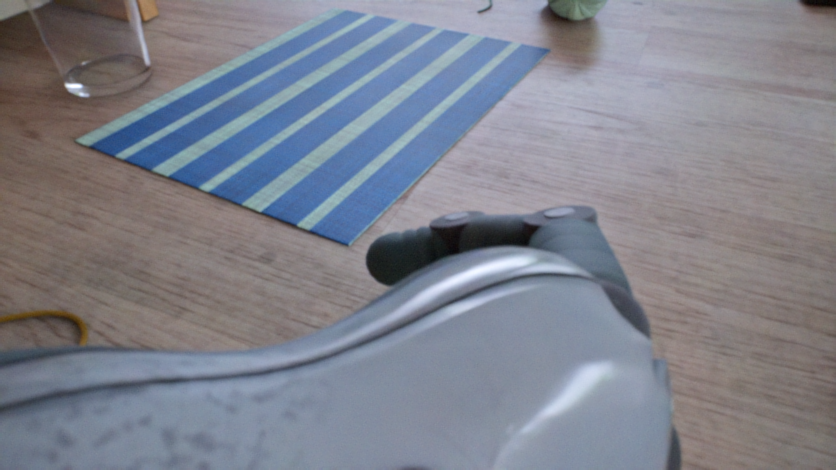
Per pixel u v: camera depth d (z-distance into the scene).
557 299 0.063
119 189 0.363
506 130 0.409
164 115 0.432
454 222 0.121
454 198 0.350
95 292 0.296
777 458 0.222
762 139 0.394
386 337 0.056
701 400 0.242
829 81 0.456
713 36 0.527
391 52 0.511
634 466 0.065
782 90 0.447
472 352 0.056
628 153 0.384
